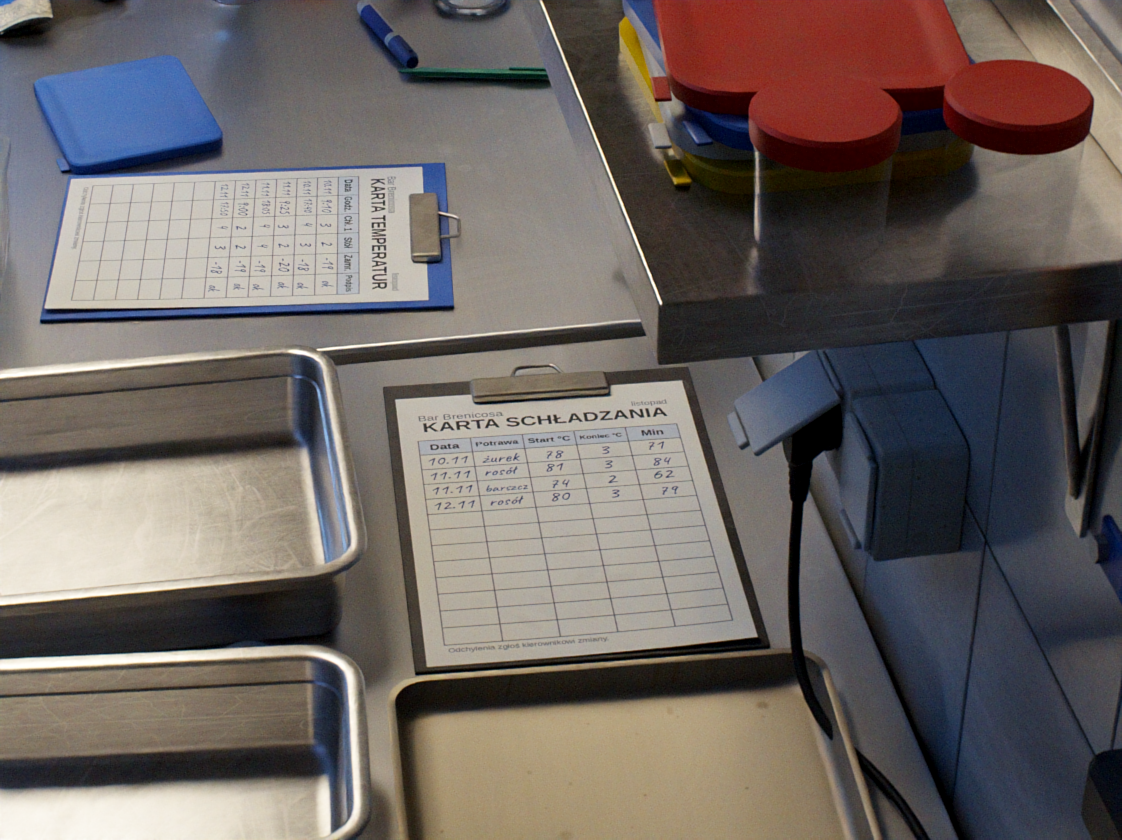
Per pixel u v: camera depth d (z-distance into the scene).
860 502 1.425
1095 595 1.211
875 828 1.400
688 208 1.087
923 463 1.395
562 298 1.937
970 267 1.039
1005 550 1.347
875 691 1.533
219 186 2.095
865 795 1.424
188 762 1.493
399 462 1.751
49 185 2.111
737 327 1.030
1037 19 1.194
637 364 1.856
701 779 1.468
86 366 1.751
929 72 1.105
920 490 1.404
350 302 1.933
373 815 1.451
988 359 1.353
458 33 2.342
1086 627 1.227
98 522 1.702
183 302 1.937
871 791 1.455
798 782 1.463
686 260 1.049
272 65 2.294
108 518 1.706
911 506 1.409
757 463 1.744
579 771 1.478
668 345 1.030
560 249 2.001
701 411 1.801
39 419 1.757
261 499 1.721
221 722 1.492
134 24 2.377
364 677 1.559
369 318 1.919
